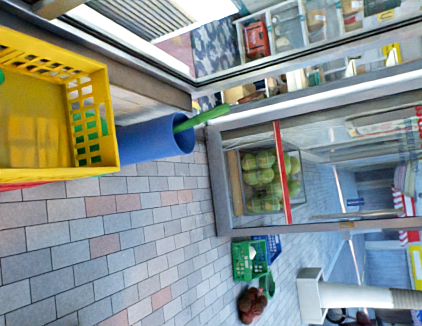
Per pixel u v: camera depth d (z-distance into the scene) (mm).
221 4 1209
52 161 949
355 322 6026
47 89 967
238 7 1246
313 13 3405
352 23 3202
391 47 3314
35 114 921
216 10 1244
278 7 3518
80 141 1456
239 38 3705
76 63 881
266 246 3310
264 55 3740
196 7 1209
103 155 948
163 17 1261
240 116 2684
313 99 2423
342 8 3337
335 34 3594
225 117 2745
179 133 1605
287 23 3829
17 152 858
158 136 1435
